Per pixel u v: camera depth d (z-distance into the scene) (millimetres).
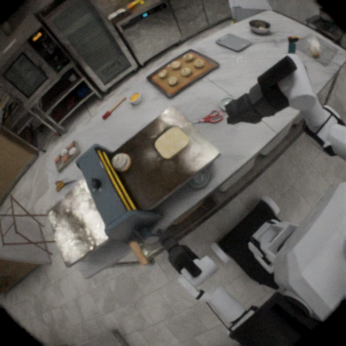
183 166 779
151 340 1286
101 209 702
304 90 293
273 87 360
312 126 459
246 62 1049
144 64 2724
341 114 1516
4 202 2747
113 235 703
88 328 1468
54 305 1680
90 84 2411
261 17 1223
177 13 2184
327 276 197
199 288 1413
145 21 2059
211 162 773
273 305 248
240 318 423
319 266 212
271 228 819
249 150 842
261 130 858
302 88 295
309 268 219
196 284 526
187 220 1462
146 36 2253
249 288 1283
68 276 1794
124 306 1507
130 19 1937
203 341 1170
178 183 759
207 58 1142
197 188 853
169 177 780
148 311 1433
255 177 1473
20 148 2363
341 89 1603
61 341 1428
